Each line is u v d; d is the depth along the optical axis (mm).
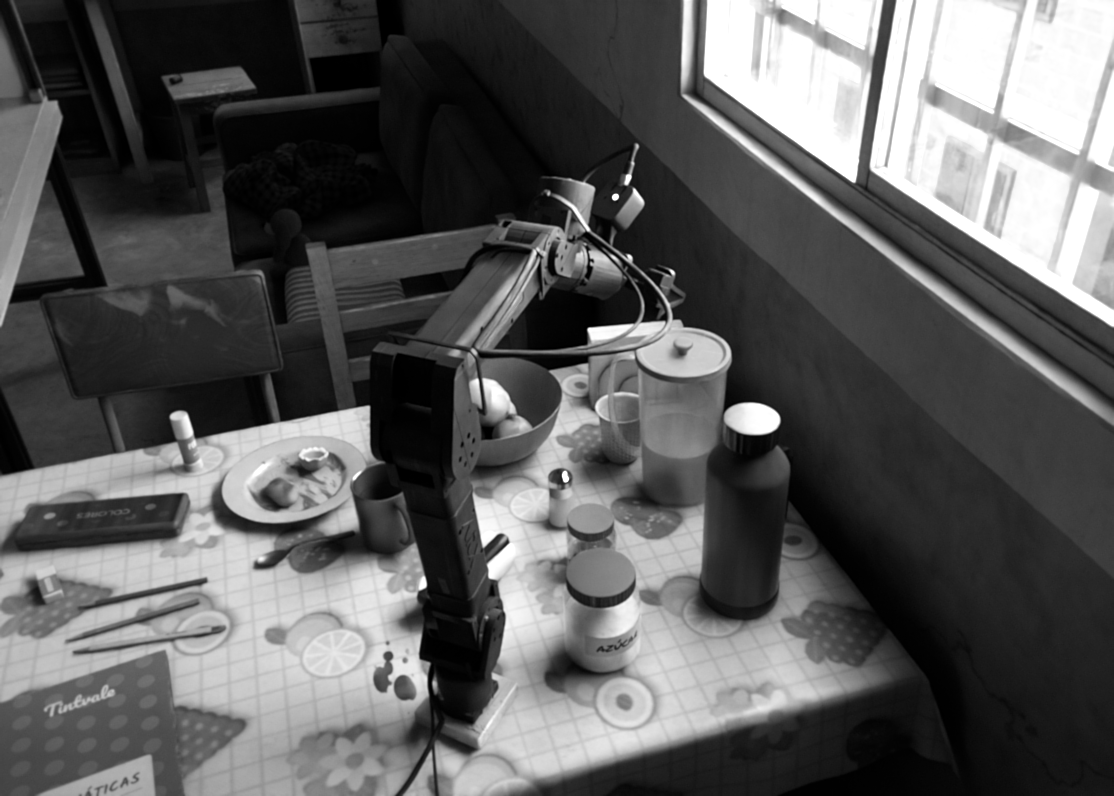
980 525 1131
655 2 1720
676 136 1738
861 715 1210
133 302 1856
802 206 1368
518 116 2786
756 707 1173
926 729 1241
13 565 1421
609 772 1135
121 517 1452
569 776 1119
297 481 1532
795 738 1189
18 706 1215
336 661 1252
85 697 1219
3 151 2670
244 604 1338
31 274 3810
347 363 2021
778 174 1431
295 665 1251
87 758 1151
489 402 1515
